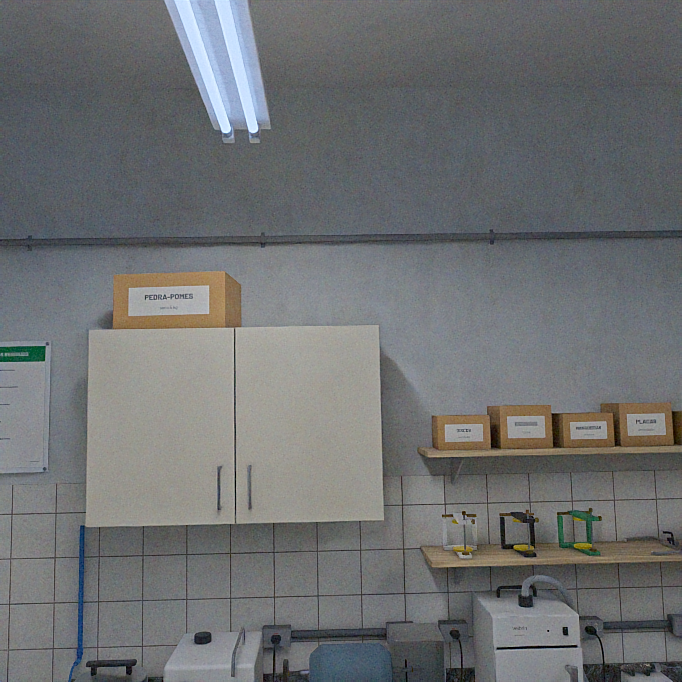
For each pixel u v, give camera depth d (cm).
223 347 210.1
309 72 241.6
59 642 230.7
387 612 234.3
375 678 199.7
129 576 233.4
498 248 248.9
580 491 240.0
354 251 247.5
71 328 242.2
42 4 198.1
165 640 231.6
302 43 222.2
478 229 249.4
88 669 230.1
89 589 232.7
